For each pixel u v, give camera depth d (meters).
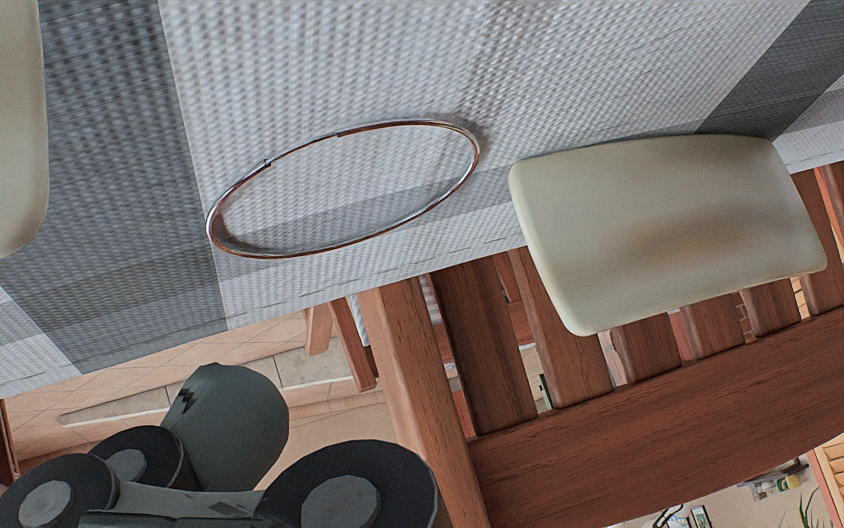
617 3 0.129
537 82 0.147
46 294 0.159
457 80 0.136
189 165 0.132
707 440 0.553
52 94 0.101
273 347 4.596
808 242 0.209
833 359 0.593
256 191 0.149
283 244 0.178
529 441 0.519
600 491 0.526
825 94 0.206
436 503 0.059
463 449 0.494
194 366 4.415
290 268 0.194
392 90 0.132
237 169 0.139
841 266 0.616
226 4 0.098
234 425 0.105
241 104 0.120
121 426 5.038
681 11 0.138
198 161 0.132
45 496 0.069
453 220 0.202
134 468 0.097
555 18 0.128
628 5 0.130
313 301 0.225
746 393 0.567
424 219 0.194
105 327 0.188
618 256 0.174
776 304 0.593
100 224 0.140
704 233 0.185
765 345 0.578
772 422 0.570
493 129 0.159
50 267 0.148
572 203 0.175
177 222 0.150
